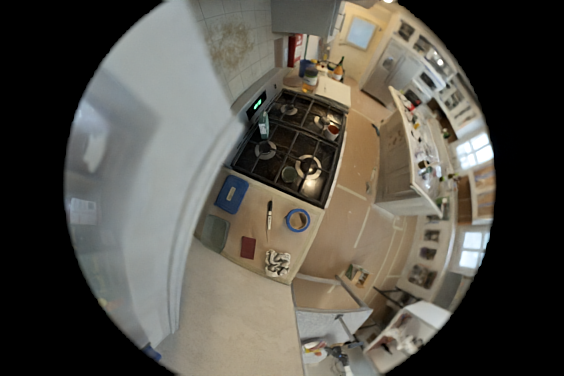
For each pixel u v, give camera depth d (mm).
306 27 225
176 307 72
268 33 283
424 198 550
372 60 1194
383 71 1123
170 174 67
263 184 564
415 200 722
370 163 1567
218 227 517
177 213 87
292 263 481
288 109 692
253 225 521
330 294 1142
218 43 173
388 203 1169
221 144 114
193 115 65
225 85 350
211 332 95
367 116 1805
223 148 124
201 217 525
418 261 887
